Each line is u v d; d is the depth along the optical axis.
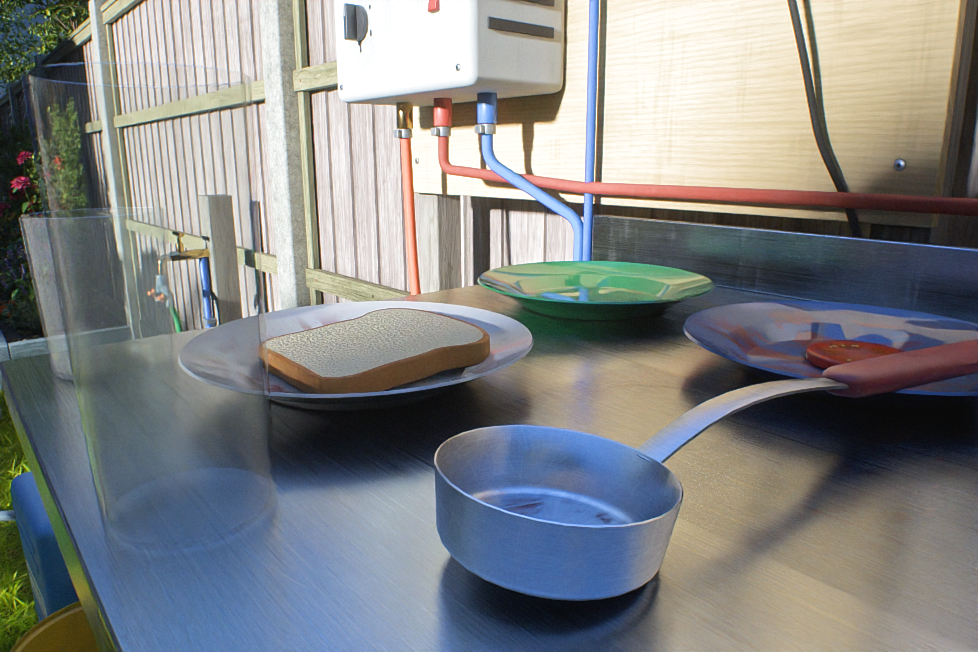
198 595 0.195
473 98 0.873
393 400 0.326
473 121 0.944
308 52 1.568
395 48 0.804
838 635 0.176
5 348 2.922
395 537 0.226
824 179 0.593
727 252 0.649
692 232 0.675
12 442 2.403
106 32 2.917
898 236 0.569
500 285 0.586
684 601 0.192
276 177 1.657
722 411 0.242
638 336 0.479
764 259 0.621
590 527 0.174
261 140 1.855
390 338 0.394
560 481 0.249
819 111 0.586
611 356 0.431
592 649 0.173
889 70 0.537
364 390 0.341
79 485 0.261
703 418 0.240
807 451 0.290
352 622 0.184
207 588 0.198
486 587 0.199
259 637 0.178
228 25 1.906
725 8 0.636
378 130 1.390
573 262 0.673
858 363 0.299
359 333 0.407
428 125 1.025
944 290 0.510
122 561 0.211
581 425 0.321
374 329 0.414
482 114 0.800
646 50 0.711
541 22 0.759
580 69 0.783
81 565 0.210
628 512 0.235
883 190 0.556
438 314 0.440
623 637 0.178
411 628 0.182
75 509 0.243
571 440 0.248
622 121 0.750
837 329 0.455
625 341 0.466
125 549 0.218
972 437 0.301
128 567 0.208
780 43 0.602
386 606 0.191
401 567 0.209
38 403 0.350
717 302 0.590
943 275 0.509
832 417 0.328
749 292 0.634
